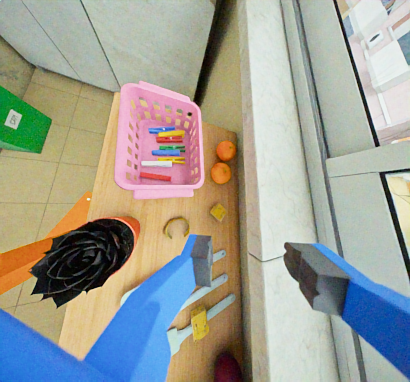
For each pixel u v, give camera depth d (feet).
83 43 1.979
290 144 0.672
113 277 0.604
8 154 2.142
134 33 1.699
